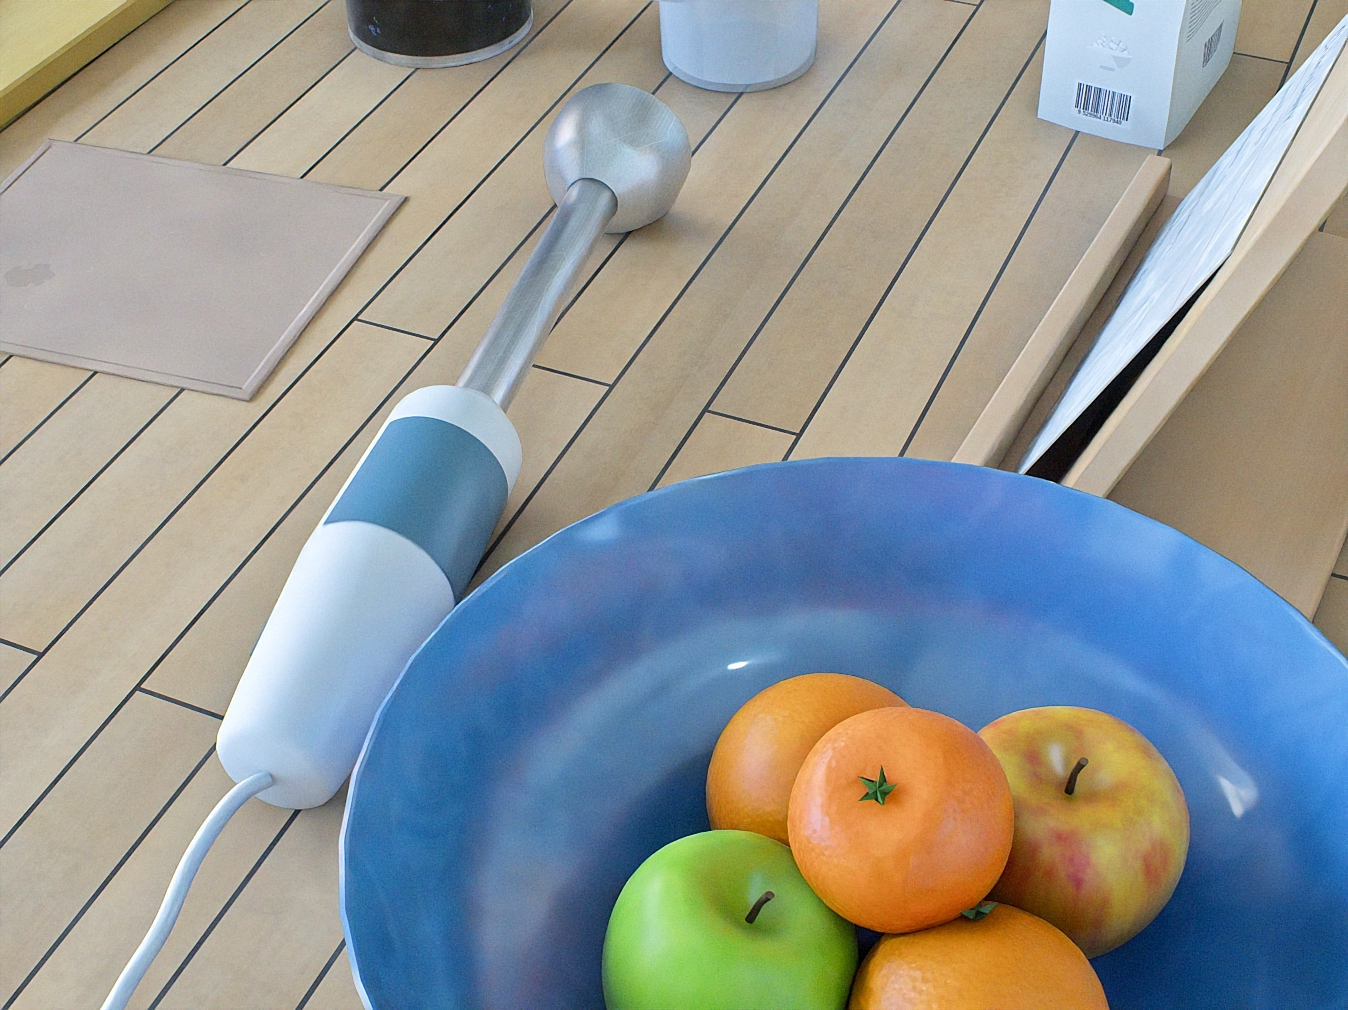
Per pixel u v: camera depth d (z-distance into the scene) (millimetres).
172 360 840
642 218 883
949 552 650
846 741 528
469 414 726
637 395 817
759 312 858
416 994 528
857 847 512
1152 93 933
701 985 514
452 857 581
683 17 1060
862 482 646
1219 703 609
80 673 705
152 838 648
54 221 924
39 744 680
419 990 532
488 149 964
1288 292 837
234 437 803
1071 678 640
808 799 526
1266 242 591
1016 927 521
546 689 624
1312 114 669
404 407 732
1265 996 556
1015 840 540
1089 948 553
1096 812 541
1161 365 637
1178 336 629
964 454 734
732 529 646
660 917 524
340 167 955
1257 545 720
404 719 572
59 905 628
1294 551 717
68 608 730
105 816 655
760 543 650
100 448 800
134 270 892
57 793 663
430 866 570
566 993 576
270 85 1017
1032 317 851
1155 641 624
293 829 650
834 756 527
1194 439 766
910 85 1001
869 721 531
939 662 654
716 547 646
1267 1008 552
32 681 703
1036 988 506
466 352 842
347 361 839
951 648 654
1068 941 528
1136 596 626
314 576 663
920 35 1039
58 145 975
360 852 535
